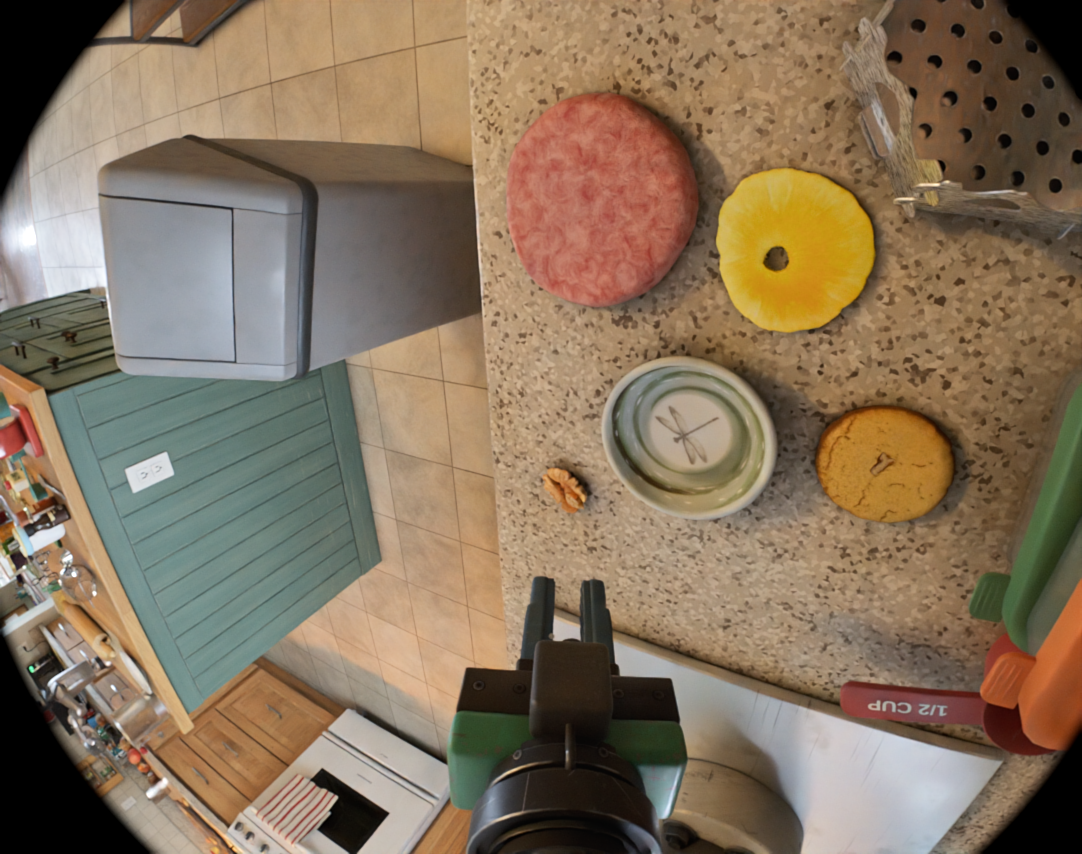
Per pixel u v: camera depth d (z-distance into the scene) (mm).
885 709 263
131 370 793
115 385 1146
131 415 1192
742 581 322
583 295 283
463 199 1112
